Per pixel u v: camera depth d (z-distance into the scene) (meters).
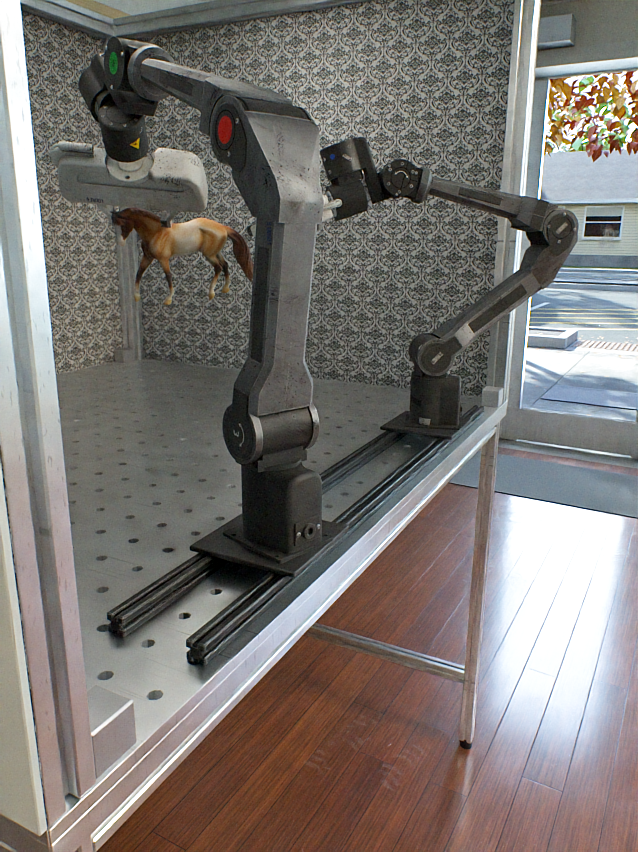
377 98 1.448
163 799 1.525
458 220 1.430
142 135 0.846
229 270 1.722
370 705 1.839
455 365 1.507
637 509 3.182
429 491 1.022
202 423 1.267
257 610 0.619
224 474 0.997
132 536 0.788
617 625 2.231
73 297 1.715
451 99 1.379
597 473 3.669
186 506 0.877
